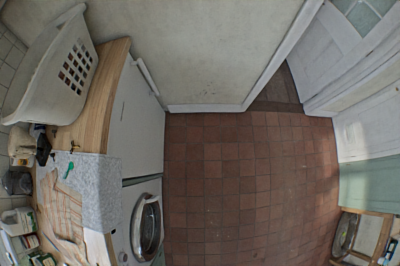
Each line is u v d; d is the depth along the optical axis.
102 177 0.332
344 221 0.894
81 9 0.195
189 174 1.194
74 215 0.285
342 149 1.138
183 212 1.118
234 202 1.135
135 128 0.637
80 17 0.220
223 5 0.345
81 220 0.283
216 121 1.304
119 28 0.401
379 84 0.452
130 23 0.391
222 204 1.135
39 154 0.298
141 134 0.712
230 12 0.373
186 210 1.122
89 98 0.381
